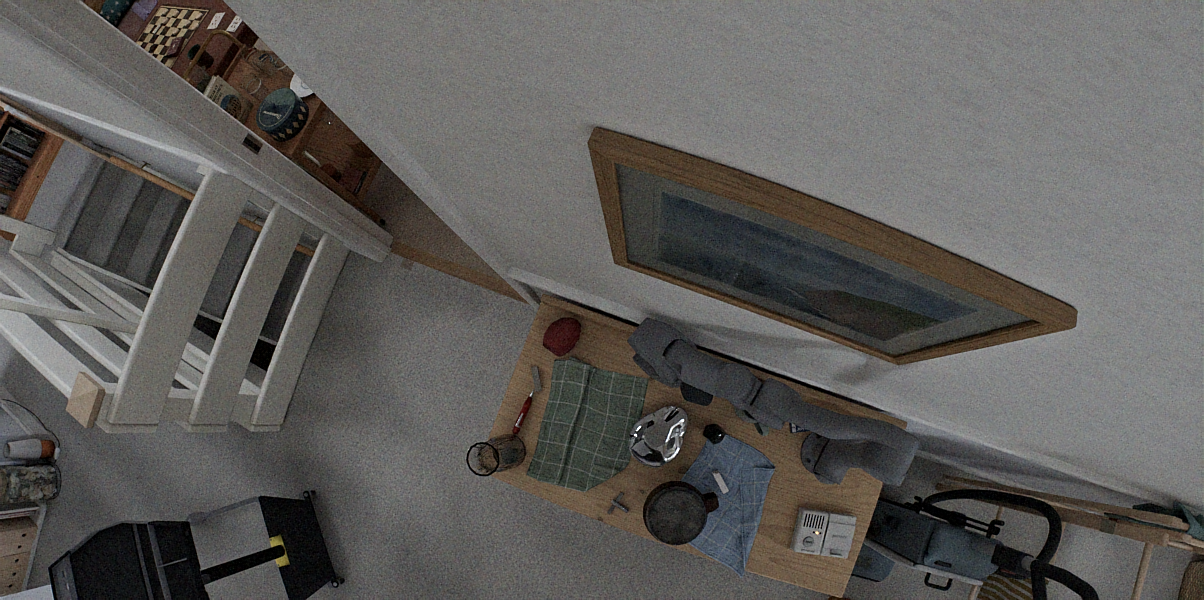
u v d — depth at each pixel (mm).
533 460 1111
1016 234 271
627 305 1026
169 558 1184
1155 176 171
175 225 2853
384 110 477
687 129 331
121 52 769
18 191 2420
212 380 1491
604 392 1136
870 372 794
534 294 1332
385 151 551
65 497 1991
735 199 362
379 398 1985
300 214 1538
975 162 232
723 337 978
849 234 339
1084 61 145
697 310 840
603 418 1123
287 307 3440
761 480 1058
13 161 2353
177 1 1717
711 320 873
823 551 988
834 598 1649
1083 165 191
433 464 1910
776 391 795
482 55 324
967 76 184
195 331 2379
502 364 1978
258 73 1593
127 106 839
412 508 1876
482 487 1878
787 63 231
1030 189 228
